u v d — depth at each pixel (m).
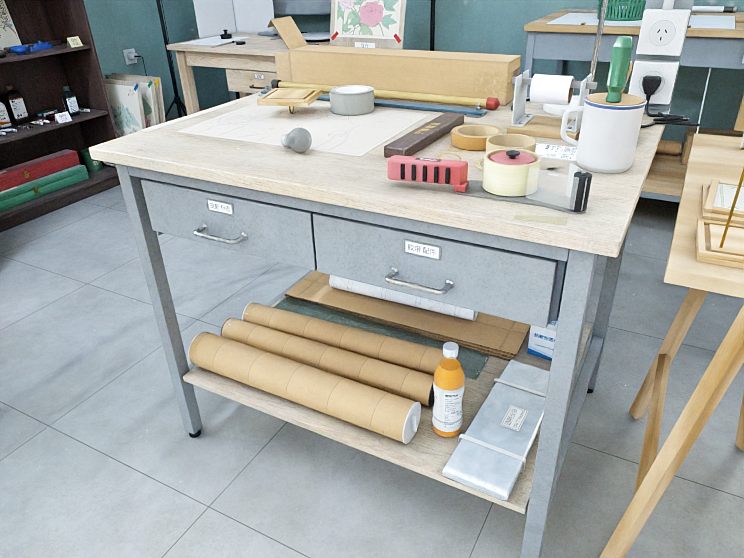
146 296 2.238
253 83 3.074
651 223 2.688
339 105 1.325
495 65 1.337
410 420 1.218
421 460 1.198
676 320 1.408
